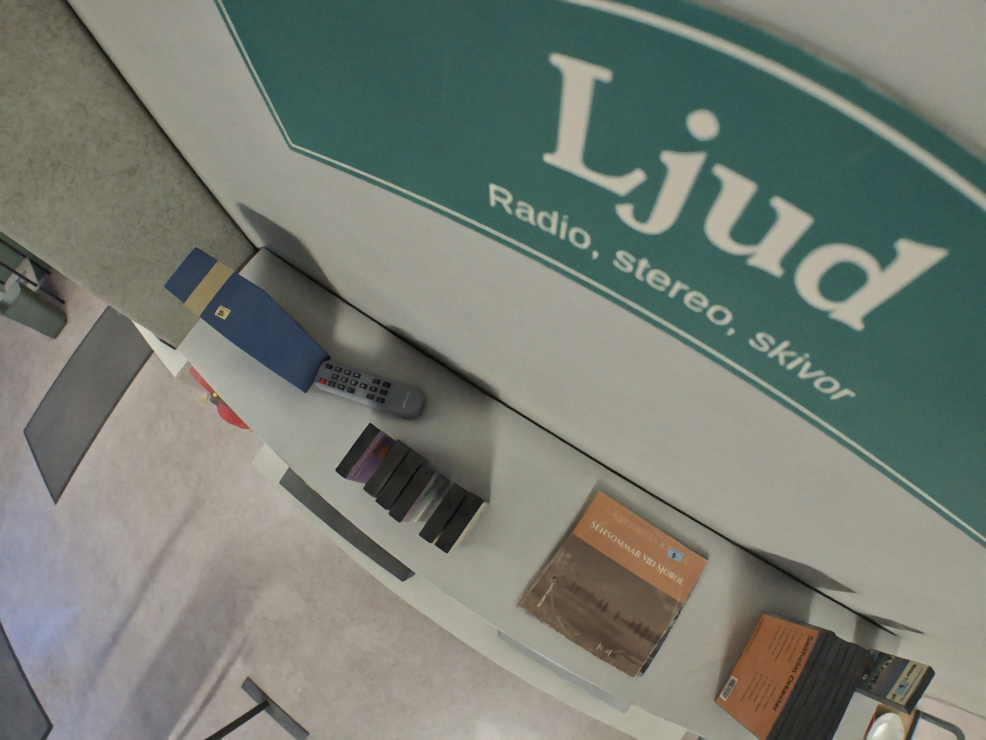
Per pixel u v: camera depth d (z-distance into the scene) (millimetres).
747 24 69
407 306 451
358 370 563
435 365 581
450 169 190
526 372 398
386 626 1558
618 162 131
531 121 137
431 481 421
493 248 242
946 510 144
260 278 656
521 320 305
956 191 62
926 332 95
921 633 320
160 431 1925
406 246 314
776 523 328
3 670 1254
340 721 1367
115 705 1283
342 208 323
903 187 72
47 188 339
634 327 222
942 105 54
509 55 116
